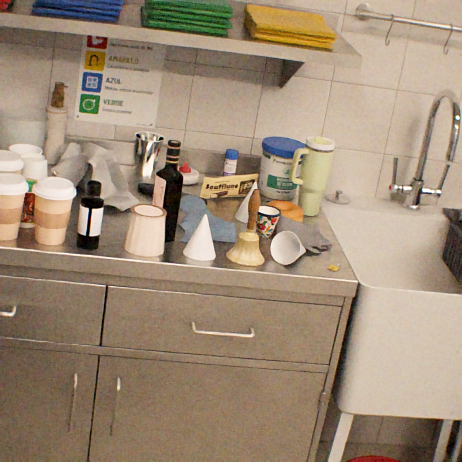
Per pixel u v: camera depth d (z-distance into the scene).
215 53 2.631
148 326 2.236
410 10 2.638
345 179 2.805
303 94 2.698
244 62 2.648
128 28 2.279
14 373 2.247
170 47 2.612
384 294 2.268
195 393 2.314
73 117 2.656
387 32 2.656
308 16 2.507
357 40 2.656
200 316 2.239
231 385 2.316
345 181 2.807
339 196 2.754
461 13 2.655
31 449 2.329
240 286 2.205
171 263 2.168
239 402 2.336
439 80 2.722
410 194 2.767
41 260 2.132
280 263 2.252
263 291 2.232
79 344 2.237
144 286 2.197
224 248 2.284
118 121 2.671
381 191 2.831
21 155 2.318
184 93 2.663
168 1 2.308
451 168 2.826
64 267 2.144
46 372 2.254
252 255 2.221
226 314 2.244
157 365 2.276
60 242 2.168
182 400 2.318
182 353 2.273
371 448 3.157
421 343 2.337
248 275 2.197
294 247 2.314
